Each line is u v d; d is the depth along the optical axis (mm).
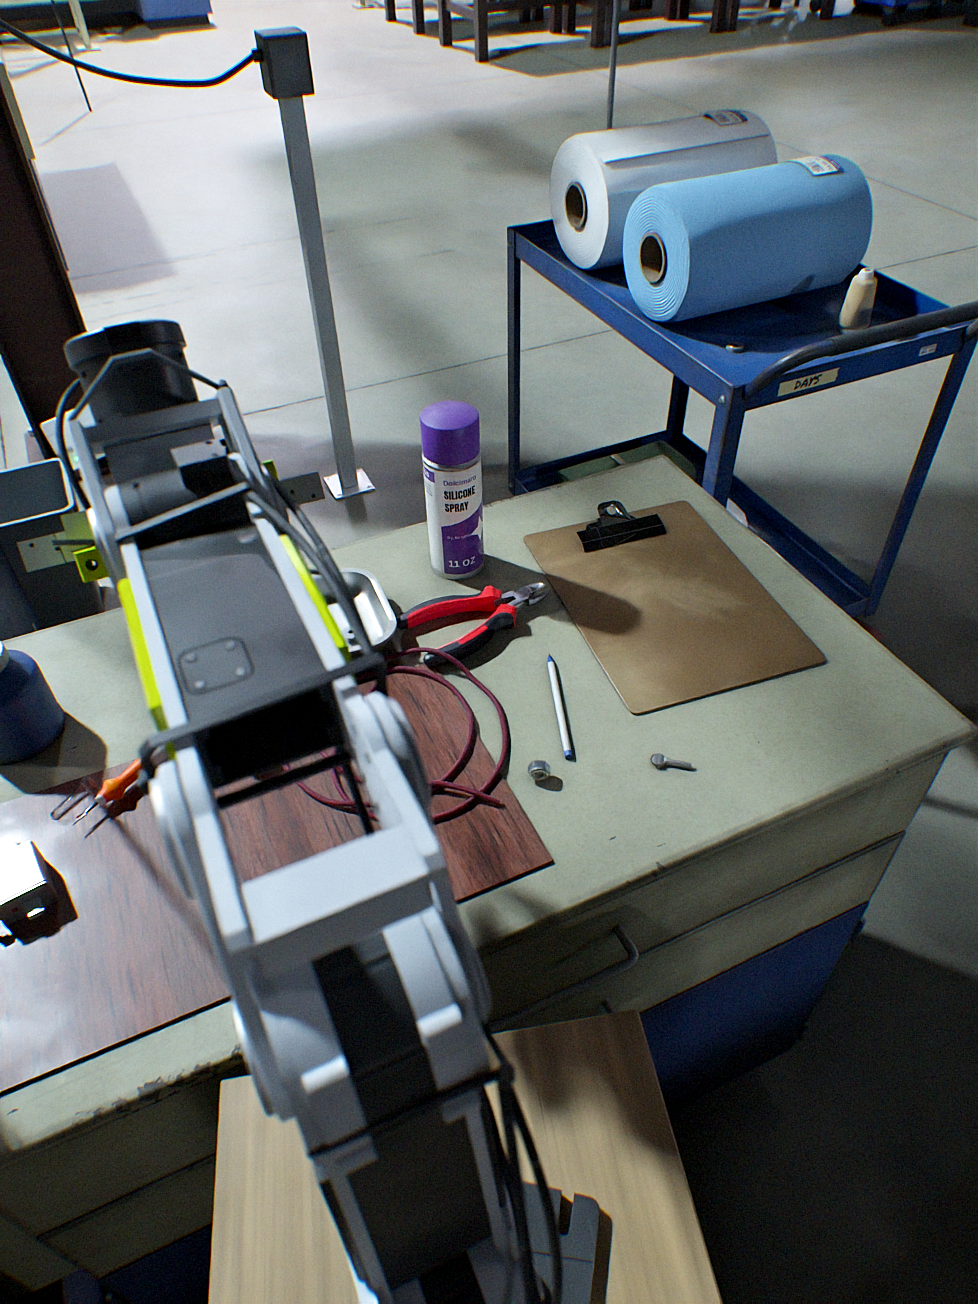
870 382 3245
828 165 1667
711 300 1661
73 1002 688
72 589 2256
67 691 935
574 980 866
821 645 962
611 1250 575
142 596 354
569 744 861
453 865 770
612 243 1814
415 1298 404
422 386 3292
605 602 1015
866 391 3197
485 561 1080
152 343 463
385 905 254
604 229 1791
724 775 838
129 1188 744
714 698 909
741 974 1074
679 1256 572
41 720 861
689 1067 1237
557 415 3118
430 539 1037
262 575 364
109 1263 823
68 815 816
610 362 3400
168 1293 936
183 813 268
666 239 1613
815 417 3072
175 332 476
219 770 321
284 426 3102
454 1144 368
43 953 718
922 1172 1394
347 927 252
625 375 3322
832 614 998
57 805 825
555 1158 614
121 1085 646
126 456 463
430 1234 391
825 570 2208
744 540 1100
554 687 916
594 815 808
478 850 780
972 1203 1362
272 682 315
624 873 764
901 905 1727
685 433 3013
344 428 2664
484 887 754
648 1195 597
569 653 961
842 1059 1520
